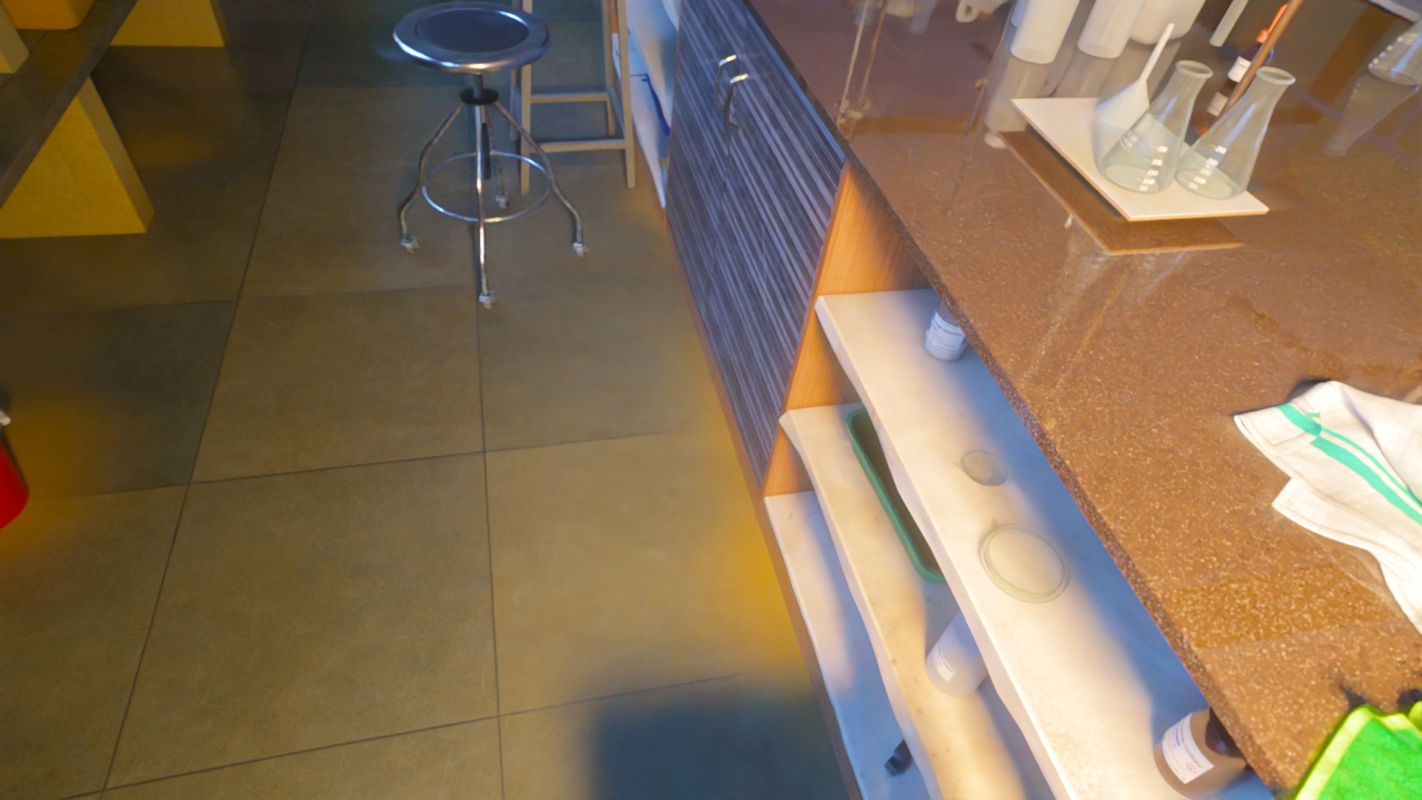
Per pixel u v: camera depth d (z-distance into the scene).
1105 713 0.820
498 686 1.410
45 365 1.825
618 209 2.484
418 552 1.580
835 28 1.340
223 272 2.105
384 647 1.439
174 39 2.941
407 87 2.911
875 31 1.348
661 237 2.401
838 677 1.387
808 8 1.393
